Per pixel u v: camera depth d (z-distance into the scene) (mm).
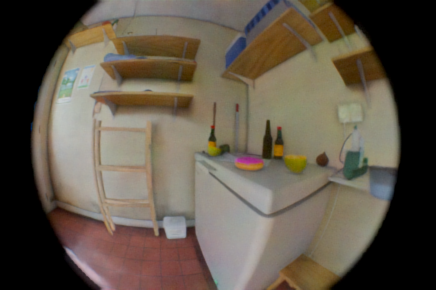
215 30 1120
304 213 259
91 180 734
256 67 922
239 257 256
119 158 863
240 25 1111
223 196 404
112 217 792
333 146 448
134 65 674
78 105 642
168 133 1020
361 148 214
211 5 783
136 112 908
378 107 172
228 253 323
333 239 302
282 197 208
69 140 614
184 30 989
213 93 1148
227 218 361
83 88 645
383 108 145
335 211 364
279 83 831
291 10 261
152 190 976
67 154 601
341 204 342
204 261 633
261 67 907
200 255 698
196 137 1108
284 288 287
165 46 802
